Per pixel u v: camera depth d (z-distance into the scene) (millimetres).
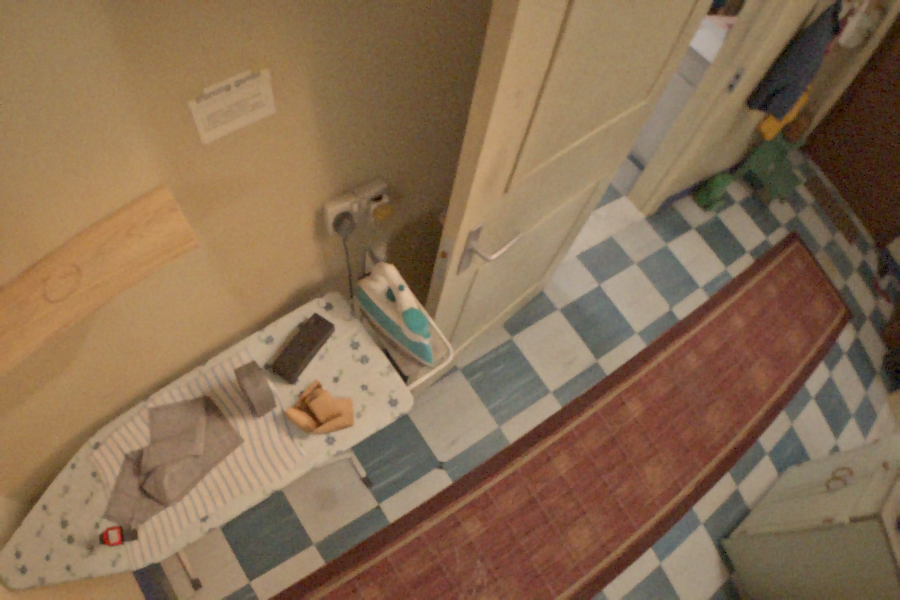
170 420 1021
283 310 1216
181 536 961
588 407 1926
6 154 452
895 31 871
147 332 966
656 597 1718
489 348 2003
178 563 1804
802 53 980
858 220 2276
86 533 964
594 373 1967
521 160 768
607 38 579
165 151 607
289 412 981
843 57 1313
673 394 1933
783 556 1405
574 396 1942
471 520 1822
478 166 700
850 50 1243
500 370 1977
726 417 1900
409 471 1879
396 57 656
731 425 1890
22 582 936
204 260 878
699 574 1731
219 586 1780
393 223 1126
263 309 1158
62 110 453
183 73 507
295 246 1003
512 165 778
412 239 1245
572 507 1823
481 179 746
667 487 1829
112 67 443
